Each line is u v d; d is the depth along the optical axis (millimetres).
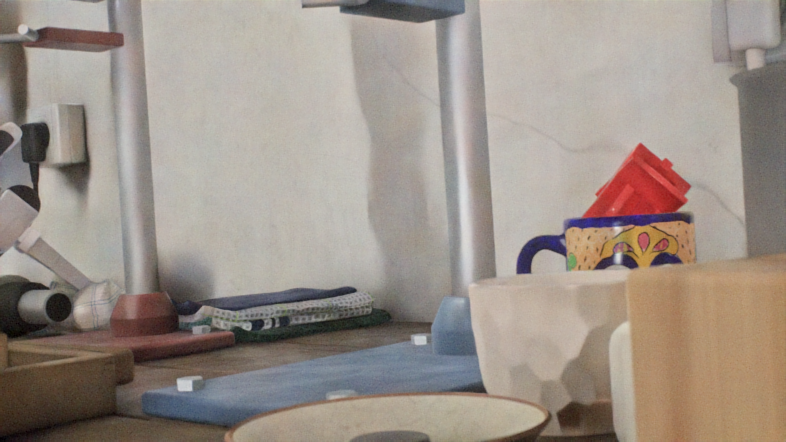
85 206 1471
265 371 672
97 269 1457
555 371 485
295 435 446
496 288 497
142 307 947
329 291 1033
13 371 588
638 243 733
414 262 1069
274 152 1203
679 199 762
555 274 566
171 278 1344
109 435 568
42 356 669
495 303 499
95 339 944
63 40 904
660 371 278
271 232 1213
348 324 1020
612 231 737
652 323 280
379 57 1088
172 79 1325
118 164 963
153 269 965
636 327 285
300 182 1176
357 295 1033
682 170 870
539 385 489
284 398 565
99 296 1144
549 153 955
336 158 1137
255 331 972
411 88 1061
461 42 698
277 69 1193
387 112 1084
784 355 242
